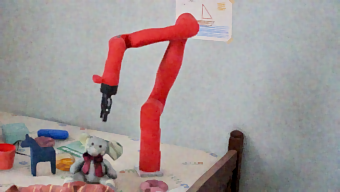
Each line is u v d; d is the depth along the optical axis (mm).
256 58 3761
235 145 3842
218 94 3883
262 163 3895
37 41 4186
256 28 3721
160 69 3409
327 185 3798
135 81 4033
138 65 4003
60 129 4055
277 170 3875
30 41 4202
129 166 3637
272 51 3722
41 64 4215
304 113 3745
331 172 3773
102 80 3334
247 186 3959
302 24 3633
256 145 3881
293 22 3646
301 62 3683
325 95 3683
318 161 3783
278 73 3740
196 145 4003
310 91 3705
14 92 4329
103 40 4038
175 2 3837
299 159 3817
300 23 3635
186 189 3441
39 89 4262
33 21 4162
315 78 3679
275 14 3668
